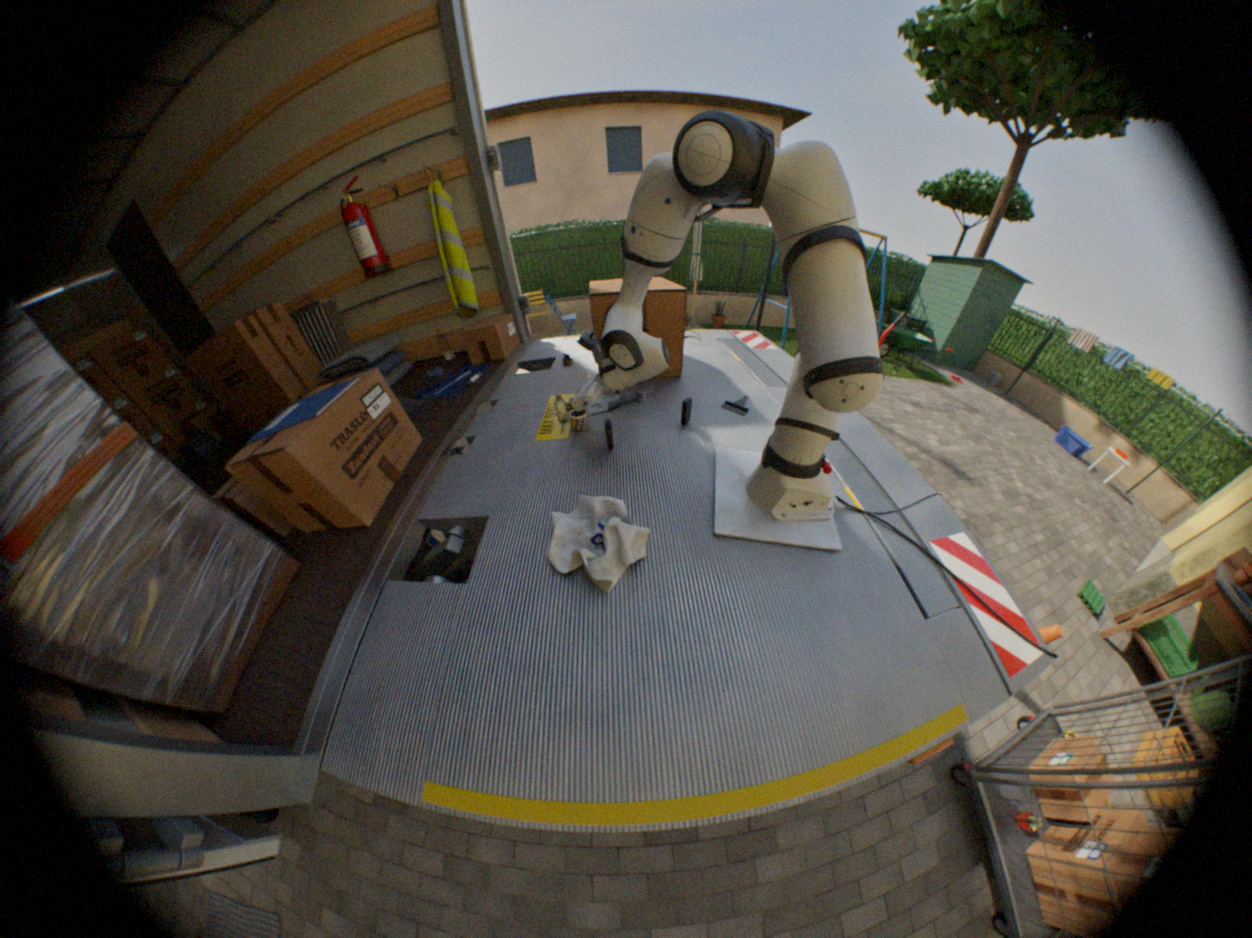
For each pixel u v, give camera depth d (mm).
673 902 449
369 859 433
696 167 207
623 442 766
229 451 1062
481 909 399
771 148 177
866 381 263
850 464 671
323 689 310
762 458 534
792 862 493
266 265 845
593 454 735
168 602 181
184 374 1056
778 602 433
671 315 866
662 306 839
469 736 300
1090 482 1486
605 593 466
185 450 925
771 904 404
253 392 997
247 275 830
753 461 674
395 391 1229
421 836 545
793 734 290
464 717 319
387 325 1354
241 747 158
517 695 348
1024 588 975
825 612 409
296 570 473
